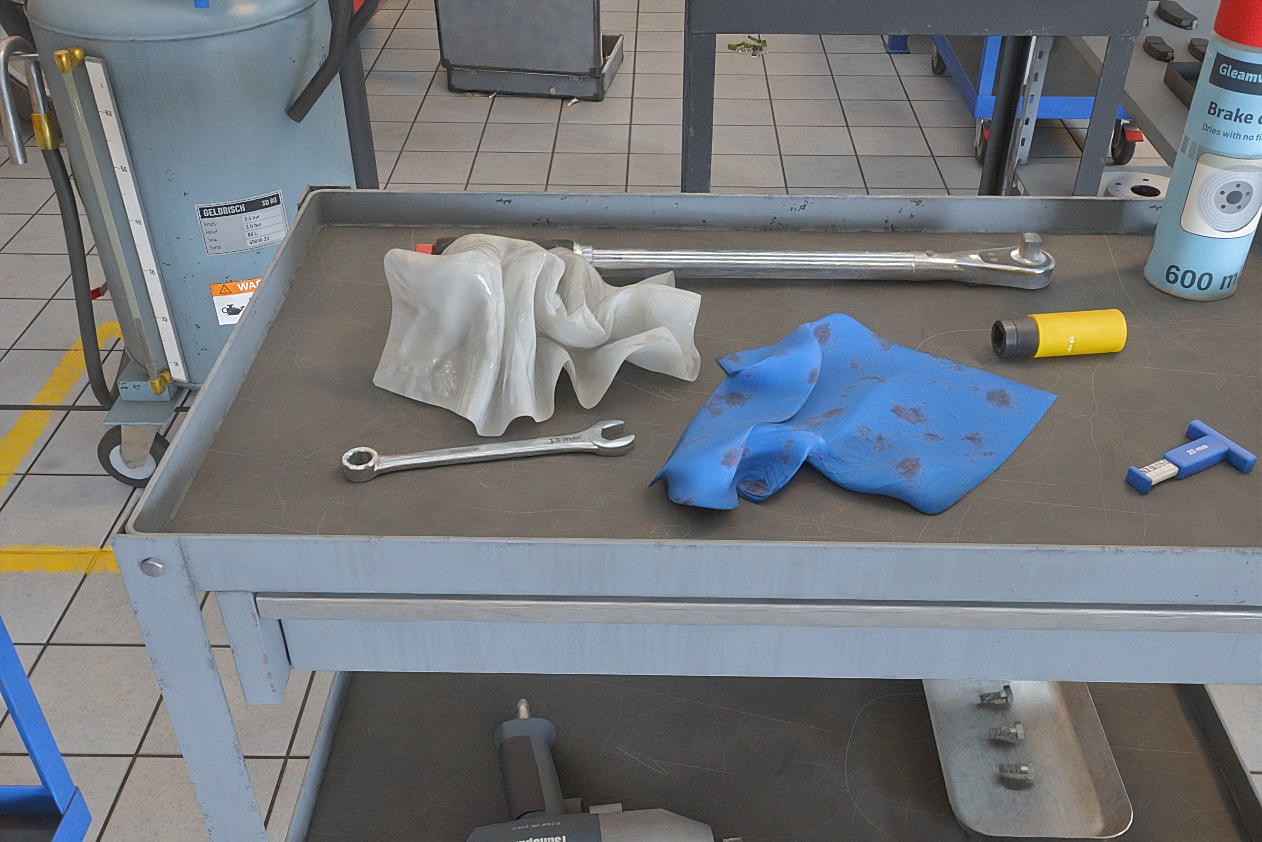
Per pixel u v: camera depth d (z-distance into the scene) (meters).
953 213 0.970
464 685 1.087
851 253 0.899
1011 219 0.973
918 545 0.628
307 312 0.872
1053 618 0.660
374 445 0.745
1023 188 2.685
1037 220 0.973
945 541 0.675
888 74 3.633
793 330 0.855
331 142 1.787
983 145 3.051
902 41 3.770
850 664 0.717
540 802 0.931
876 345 0.835
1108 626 0.662
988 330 0.857
